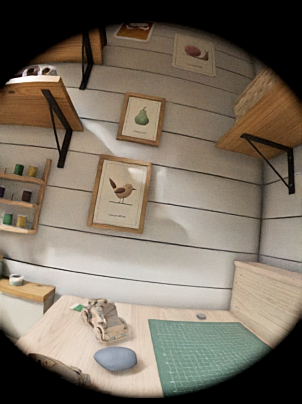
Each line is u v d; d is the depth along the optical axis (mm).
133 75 639
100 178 573
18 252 528
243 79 696
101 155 574
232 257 597
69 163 577
